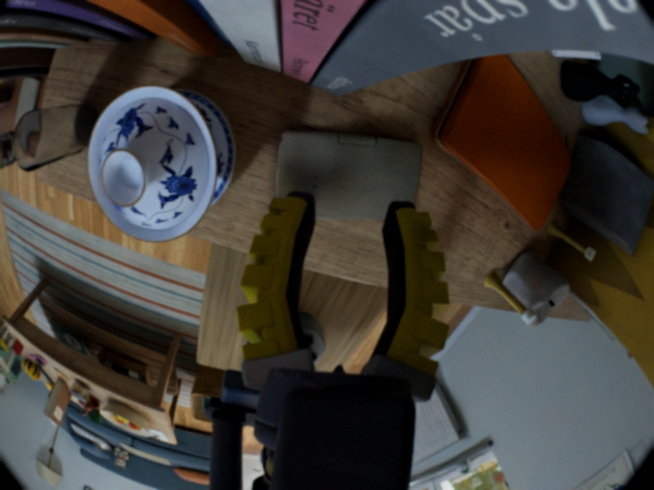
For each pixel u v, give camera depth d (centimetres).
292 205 10.8
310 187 16.5
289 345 7.1
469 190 19.3
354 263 20.8
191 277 93.2
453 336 139.5
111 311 95.4
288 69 11.5
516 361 91.1
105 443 109.3
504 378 93.3
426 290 8.2
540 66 14.0
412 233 10.0
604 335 48.3
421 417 124.1
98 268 83.6
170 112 8.9
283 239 9.7
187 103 8.9
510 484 49.5
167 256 87.9
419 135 16.6
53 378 56.9
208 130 9.6
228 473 21.3
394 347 7.1
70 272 81.2
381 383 5.3
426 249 9.5
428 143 16.9
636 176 10.3
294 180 16.1
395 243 10.0
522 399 76.8
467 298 25.9
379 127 16.0
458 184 18.9
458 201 19.6
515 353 93.8
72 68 8.9
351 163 16.1
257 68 13.0
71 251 76.8
